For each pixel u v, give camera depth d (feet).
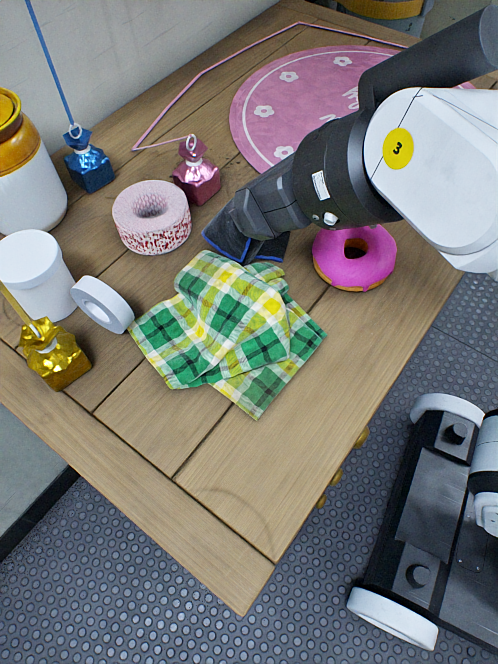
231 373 1.558
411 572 3.138
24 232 1.616
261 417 1.539
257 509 1.387
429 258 1.886
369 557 3.896
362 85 1.067
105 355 1.670
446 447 3.678
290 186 1.293
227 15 2.763
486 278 5.422
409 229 1.970
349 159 1.049
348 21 2.909
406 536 3.403
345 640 3.590
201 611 3.707
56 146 2.274
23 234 1.611
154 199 1.945
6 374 1.634
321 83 2.528
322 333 1.689
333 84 2.521
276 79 2.557
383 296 1.789
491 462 2.338
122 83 2.400
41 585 3.817
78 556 3.930
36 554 3.941
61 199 1.955
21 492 3.635
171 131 2.343
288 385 1.598
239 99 2.467
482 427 2.568
